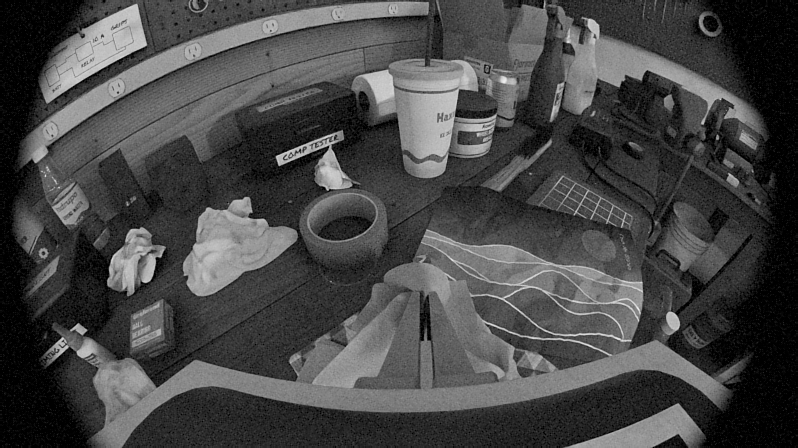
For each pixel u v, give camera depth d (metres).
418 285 0.179
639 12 0.710
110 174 0.287
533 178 0.406
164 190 0.338
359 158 0.460
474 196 0.359
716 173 0.499
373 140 0.505
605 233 0.308
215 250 0.284
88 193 0.321
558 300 0.247
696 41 0.552
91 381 0.155
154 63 0.306
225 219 0.298
